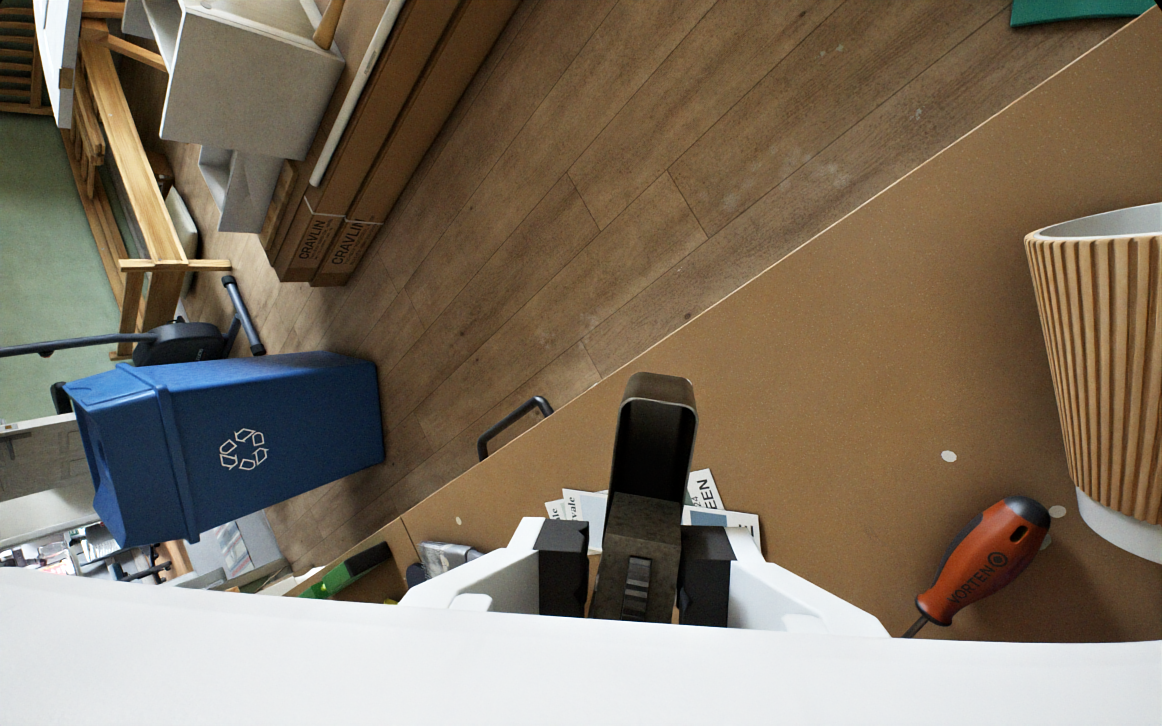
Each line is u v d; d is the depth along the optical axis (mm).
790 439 281
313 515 2613
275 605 59
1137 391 138
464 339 1589
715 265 1048
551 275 1322
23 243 2789
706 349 301
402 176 1556
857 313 248
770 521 298
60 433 2029
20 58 2776
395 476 2021
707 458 315
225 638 52
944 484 240
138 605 57
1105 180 185
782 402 279
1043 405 211
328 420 1796
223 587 2724
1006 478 224
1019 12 685
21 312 2648
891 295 238
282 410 1655
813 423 272
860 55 825
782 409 280
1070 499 211
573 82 1166
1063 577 218
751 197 978
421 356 1748
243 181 1508
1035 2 671
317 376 1736
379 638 52
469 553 474
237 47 1102
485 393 1580
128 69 3072
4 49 2631
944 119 776
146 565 6119
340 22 1250
